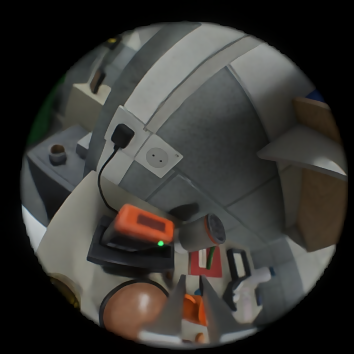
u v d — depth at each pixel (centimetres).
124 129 15.9
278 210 41.1
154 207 34.6
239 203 35.5
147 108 16.2
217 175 27.0
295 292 41.7
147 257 18.2
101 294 10.9
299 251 64.2
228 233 54.8
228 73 12.0
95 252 12.1
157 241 11.1
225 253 50.0
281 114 15.3
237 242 69.6
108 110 15.3
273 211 41.3
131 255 16.3
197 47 9.0
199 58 10.4
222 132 19.4
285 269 65.2
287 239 81.4
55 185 29.0
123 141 17.1
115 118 16.1
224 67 11.3
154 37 7.3
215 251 42.5
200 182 28.6
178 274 25.6
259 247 96.9
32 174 23.5
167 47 8.9
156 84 13.4
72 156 37.9
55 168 28.7
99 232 14.4
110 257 13.4
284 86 11.1
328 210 15.3
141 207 30.7
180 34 7.2
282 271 66.3
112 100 14.2
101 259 13.2
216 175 27.0
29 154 17.7
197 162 24.3
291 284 50.6
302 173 24.8
